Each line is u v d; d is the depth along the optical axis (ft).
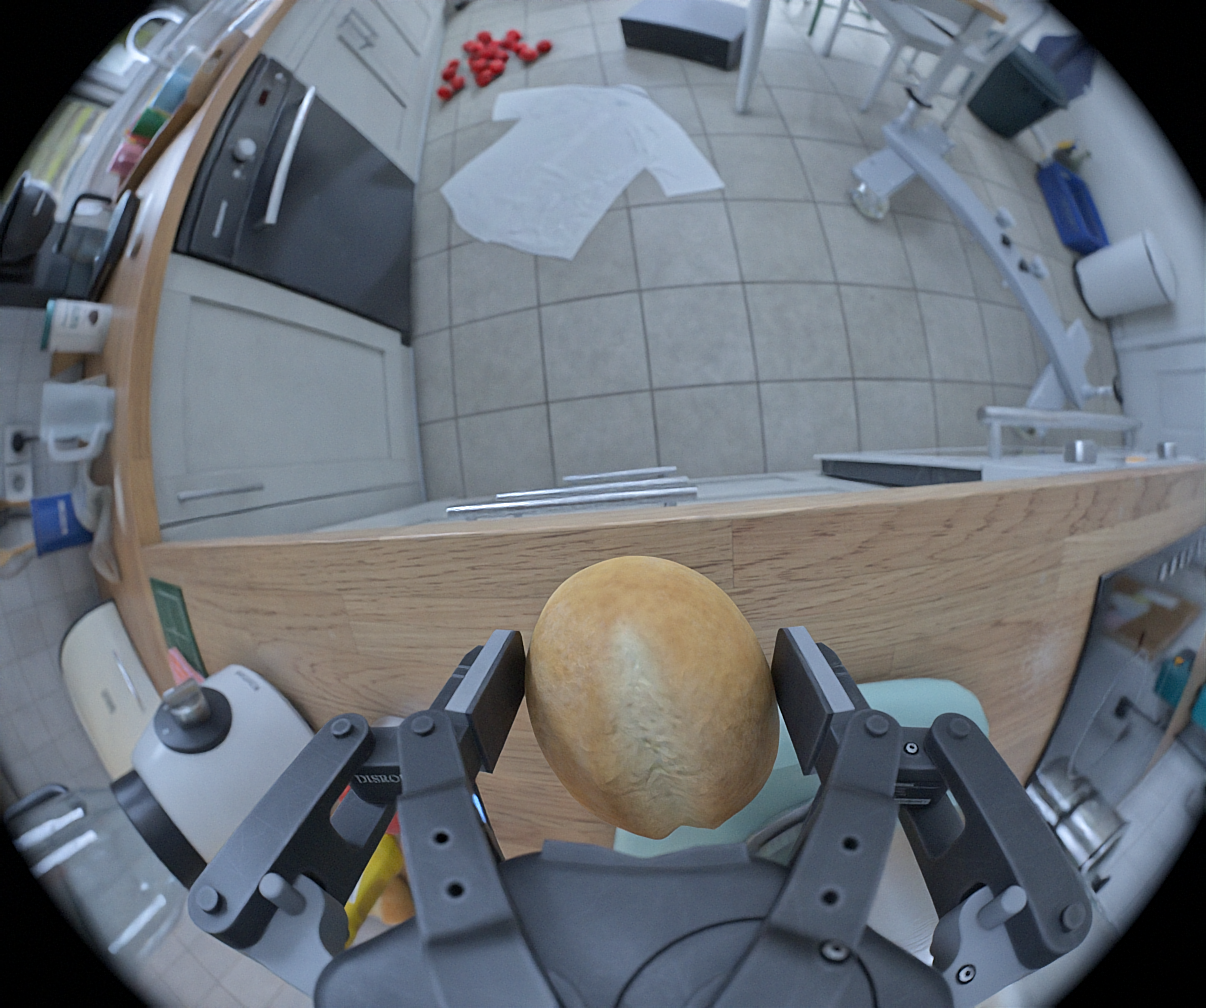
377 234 2.616
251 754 0.558
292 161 1.484
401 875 0.863
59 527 0.824
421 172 3.372
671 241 3.145
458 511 0.988
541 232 3.290
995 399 2.760
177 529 1.193
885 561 0.505
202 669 0.874
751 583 0.544
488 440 3.697
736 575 0.546
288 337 1.932
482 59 2.798
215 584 0.776
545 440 3.608
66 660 0.692
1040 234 2.122
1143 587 0.335
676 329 3.275
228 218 1.177
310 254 1.928
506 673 0.313
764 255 3.025
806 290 3.013
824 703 0.220
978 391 2.799
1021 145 1.749
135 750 0.352
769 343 3.157
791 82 2.499
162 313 0.978
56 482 0.932
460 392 3.674
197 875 0.276
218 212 1.091
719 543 0.544
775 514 0.525
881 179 2.235
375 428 2.907
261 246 1.497
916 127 2.278
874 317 2.929
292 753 0.654
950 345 2.796
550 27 2.731
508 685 0.315
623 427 3.479
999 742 0.494
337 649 0.700
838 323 3.009
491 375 3.600
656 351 3.333
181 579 0.829
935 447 2.995
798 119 2.624
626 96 2.850
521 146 3.150
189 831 0.318
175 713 0.451
